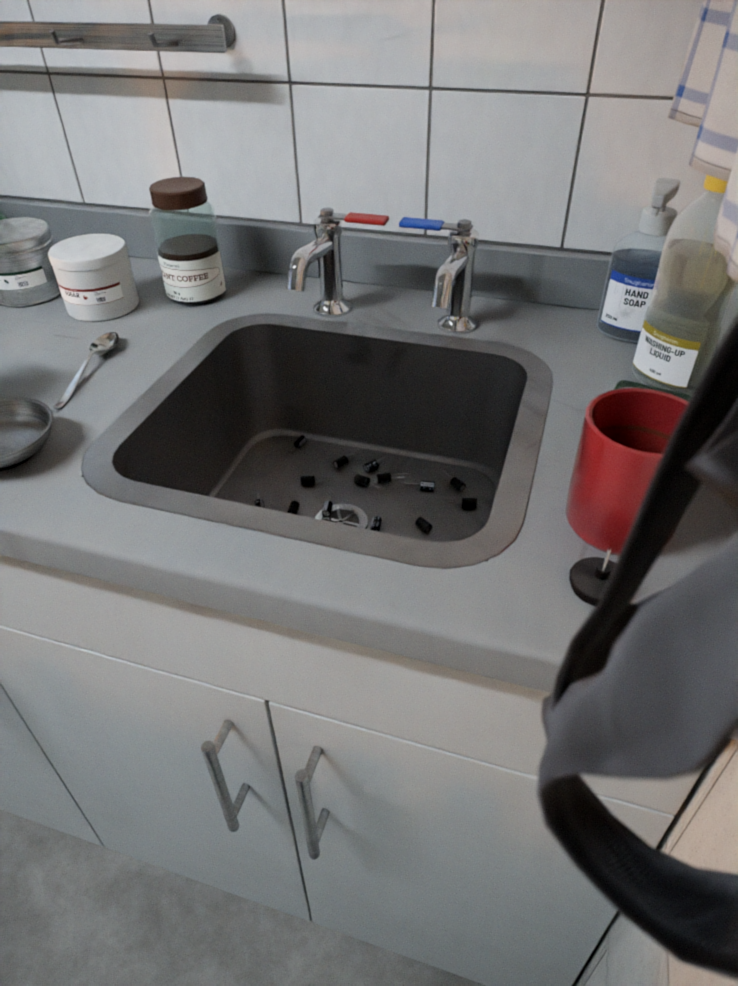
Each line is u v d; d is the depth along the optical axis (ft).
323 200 2.701
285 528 1.719
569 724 0.564
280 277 2.896
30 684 2.496
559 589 1.554
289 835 2.645
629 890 0.605
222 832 2.854
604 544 1.607
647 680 0.455
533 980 2.823
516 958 2.725
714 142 1.382
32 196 3.107
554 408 2.108
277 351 2.634
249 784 2.455
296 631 1.752
